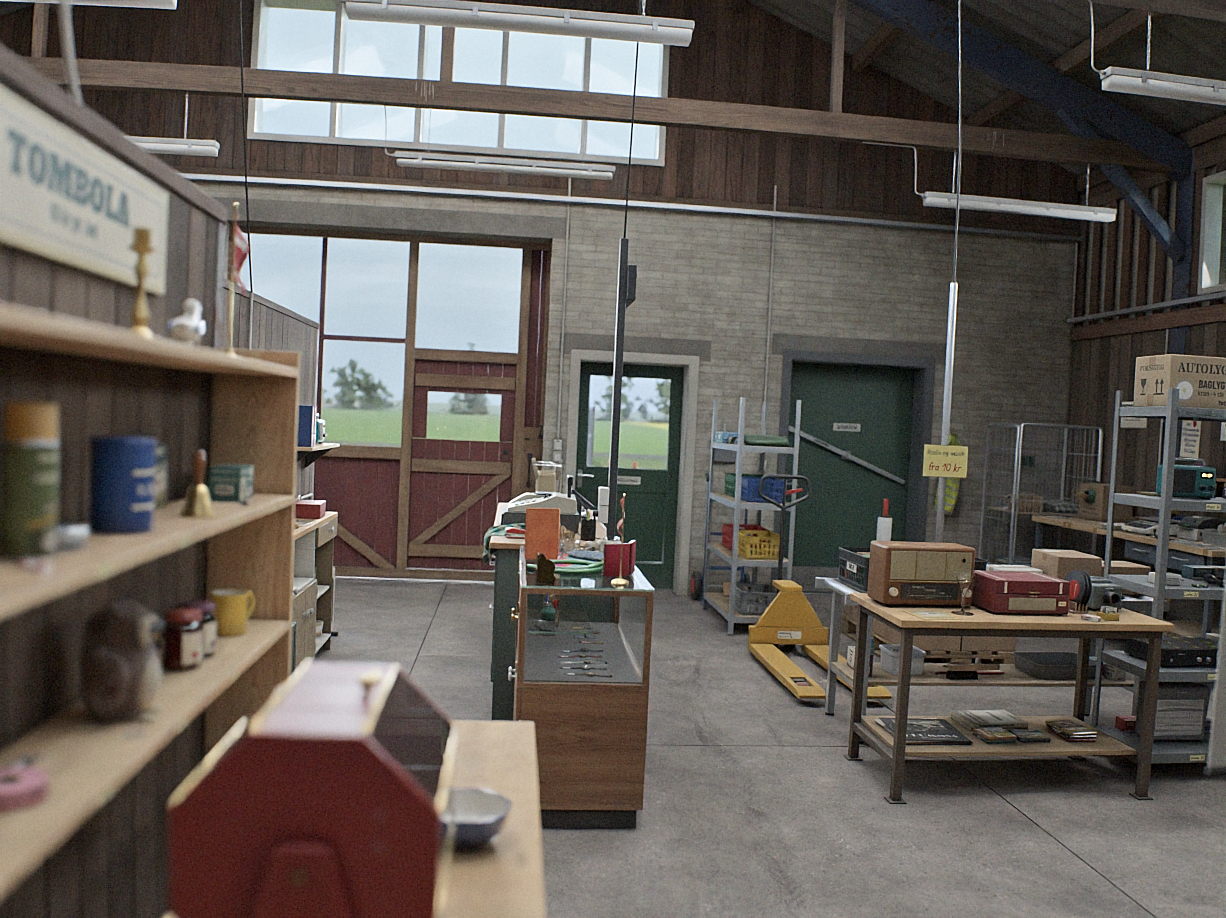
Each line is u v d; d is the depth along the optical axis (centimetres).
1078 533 856.2
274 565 227.5
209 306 220.1
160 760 199.0
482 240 860.3
